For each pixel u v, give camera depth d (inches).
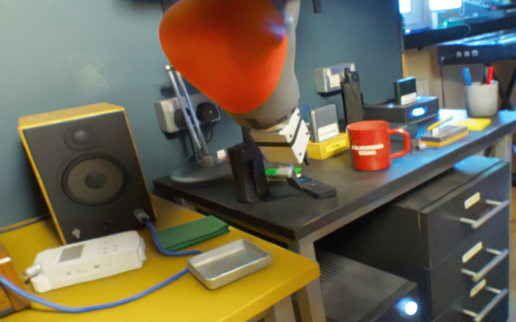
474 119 41.21
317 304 27.67
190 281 20.34
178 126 38.50
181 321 17.34
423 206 34.73
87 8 34.11
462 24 91.95
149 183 39.81
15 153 32.45
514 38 82.07
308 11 49.08
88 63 34.79
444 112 47.75
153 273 21.63
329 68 50.18
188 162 42.10
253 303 18.08
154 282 20.73
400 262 37.71
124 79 36.85
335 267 38.88
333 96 53.93
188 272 21.21
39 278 21.13
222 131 44.09
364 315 31.77
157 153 39.86
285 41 17.31
